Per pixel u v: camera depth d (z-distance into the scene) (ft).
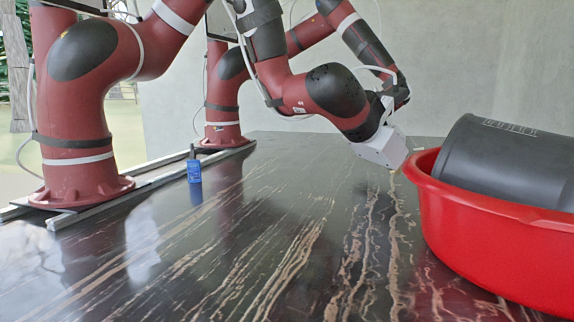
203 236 1.909
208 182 2.935
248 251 1.730
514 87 6.486
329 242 1.808
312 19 4.199
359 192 2.596
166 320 1.245
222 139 4.132
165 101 10.697
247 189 2.722
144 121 11.138
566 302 1.147
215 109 4.035
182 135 10.793
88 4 2.380
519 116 6.148
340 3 3.482
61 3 2.156
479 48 7.688
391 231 1.924
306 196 2.530
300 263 1.607
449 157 1.509
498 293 1.298
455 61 7.895
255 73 4.177
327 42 8.705
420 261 1.606
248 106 9.828
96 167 2.326
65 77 2.037
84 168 2.273
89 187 2.301
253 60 2.180
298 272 1.532
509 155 1.401
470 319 1.221
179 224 2.078
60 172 2.233
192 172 2.913
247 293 1.389
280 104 2.191
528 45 5.940
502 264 1.239
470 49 7.747
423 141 4.627
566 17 4.693
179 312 1.285
